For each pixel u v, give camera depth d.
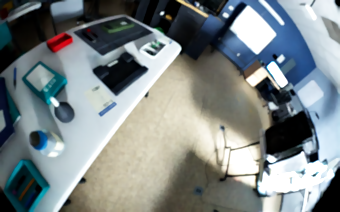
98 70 0.354
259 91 3.263
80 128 0.245
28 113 0.173
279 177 0.517
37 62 0.263
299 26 1.292
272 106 2.924
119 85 0.356
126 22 0.637
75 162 0.187
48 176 0.123
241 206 0.717
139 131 1.006
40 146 0.111
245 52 3.012
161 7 1.795
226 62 3.185
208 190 0.826
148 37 0.658
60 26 1.335
